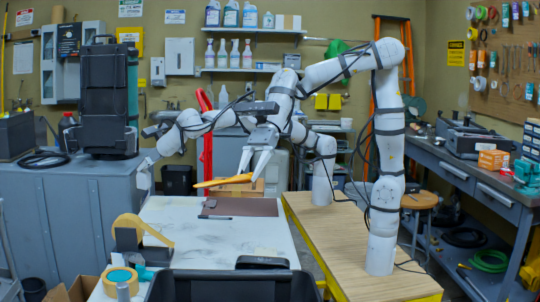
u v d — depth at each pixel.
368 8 3.934
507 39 2.493
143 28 3.856
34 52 3.819
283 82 1.150
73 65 3.878
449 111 3.564
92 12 3.782
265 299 0.996
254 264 1.081
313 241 1.513
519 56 2.357
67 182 1.672
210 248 1.344
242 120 1.130
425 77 4.076
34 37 3.784
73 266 1.760
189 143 4.127
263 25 3.699
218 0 3.843
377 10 3.942
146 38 3.879
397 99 1.171
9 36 3.662
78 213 1.705
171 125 3.753
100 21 3.647
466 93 3.236
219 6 3.669
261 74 4.022
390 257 1.233
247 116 1.120
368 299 1.109
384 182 1.185
